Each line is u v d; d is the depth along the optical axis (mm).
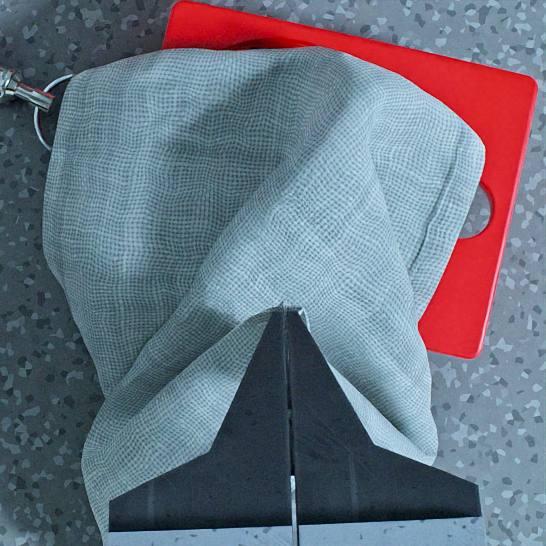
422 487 291
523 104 372
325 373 317
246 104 372
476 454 394
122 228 378
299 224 353
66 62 411
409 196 372
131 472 374
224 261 361
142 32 409
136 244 377
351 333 367
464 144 368
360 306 362
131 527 292
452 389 395
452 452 395
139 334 388
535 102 373
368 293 360
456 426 395
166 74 376
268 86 370
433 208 372
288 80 369
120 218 379
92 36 410
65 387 406
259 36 380
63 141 393
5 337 408
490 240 371
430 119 364
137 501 295
